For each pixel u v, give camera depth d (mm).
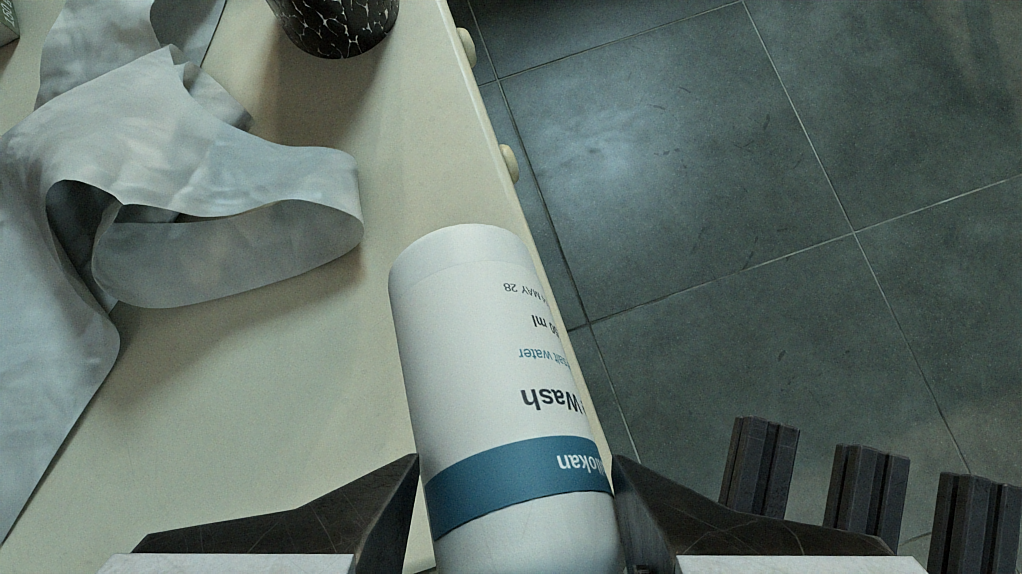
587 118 1363
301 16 322
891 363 1235
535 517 138
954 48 1368
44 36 367
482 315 167
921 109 1341
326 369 322
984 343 1237
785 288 1272
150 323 330
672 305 1273
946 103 1342
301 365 322
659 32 1399
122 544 307
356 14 329
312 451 313
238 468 313
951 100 1343
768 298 1269
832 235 1291
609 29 1405
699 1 1412
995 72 1353
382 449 312
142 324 330
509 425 150
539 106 1372
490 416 151
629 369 1249
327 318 327
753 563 93
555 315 325
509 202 337
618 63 1387
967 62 1360
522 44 1405
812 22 1392
